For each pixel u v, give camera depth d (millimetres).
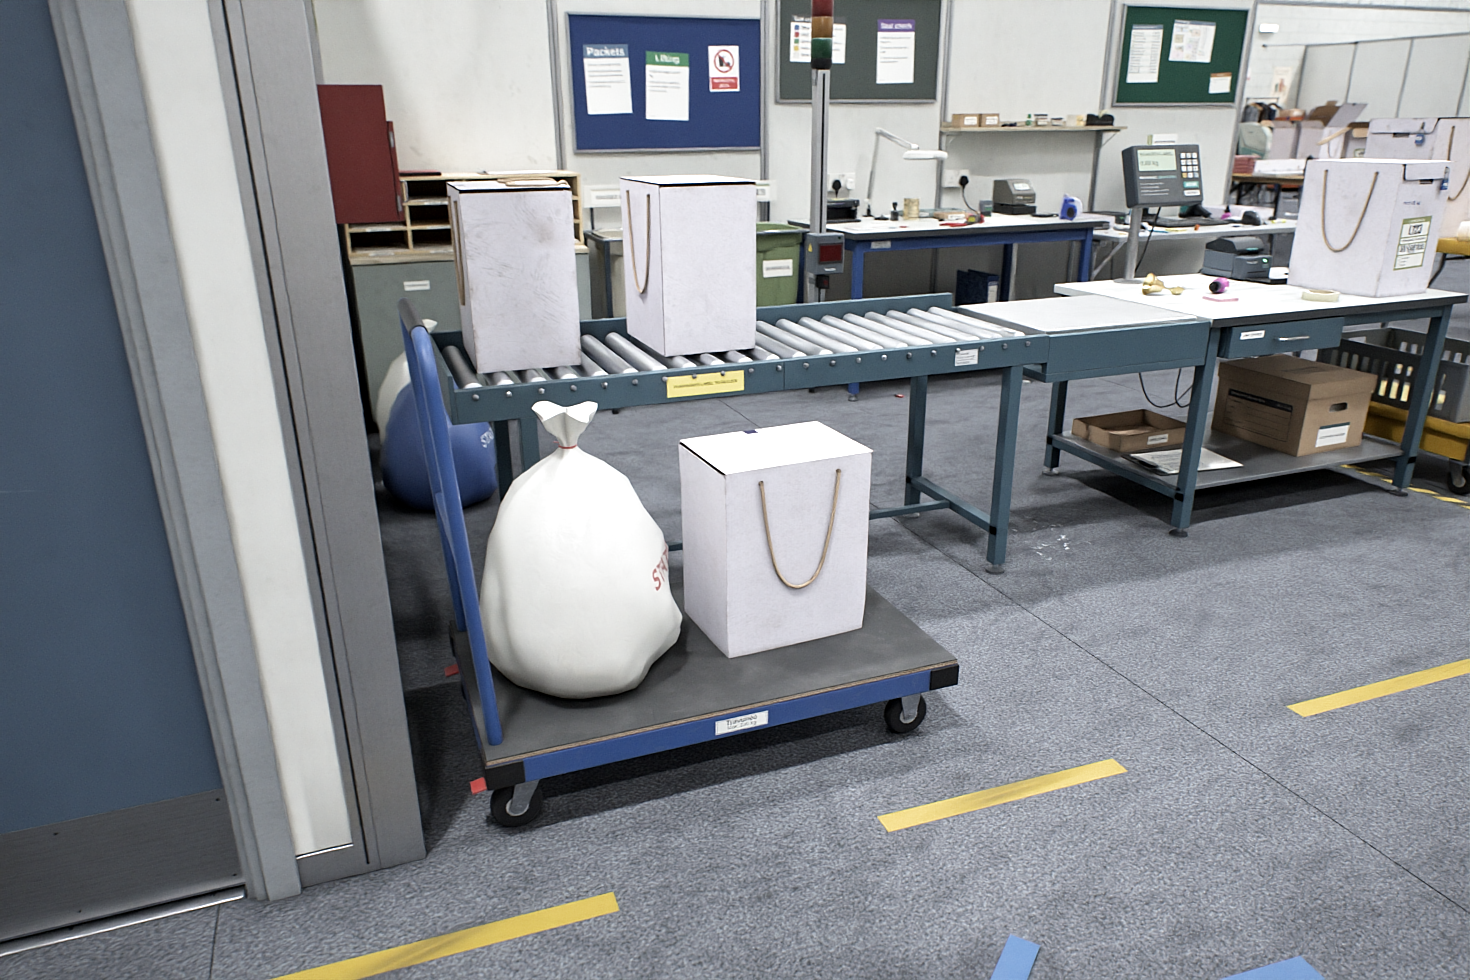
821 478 2101
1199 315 3041
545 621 1893
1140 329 2914
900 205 5464
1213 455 3523
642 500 3635
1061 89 5587
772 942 1670
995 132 5527
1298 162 9642
